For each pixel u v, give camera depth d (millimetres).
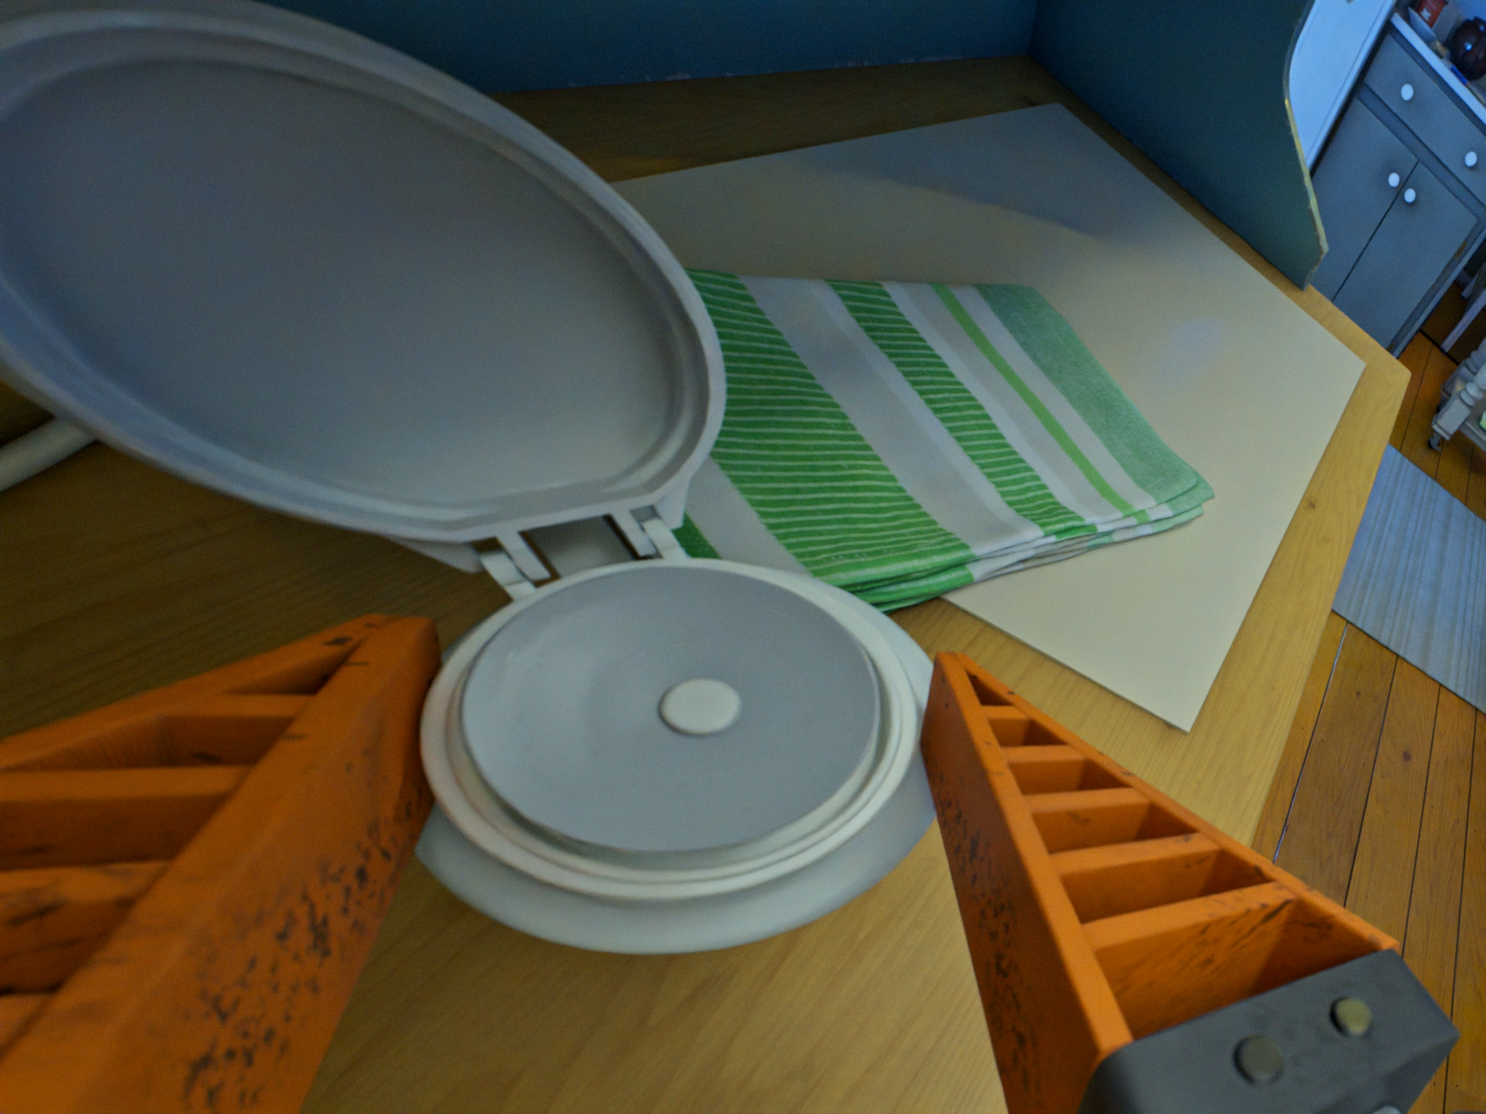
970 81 477
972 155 431
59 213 51
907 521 264
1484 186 2035
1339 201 2133
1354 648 1783
